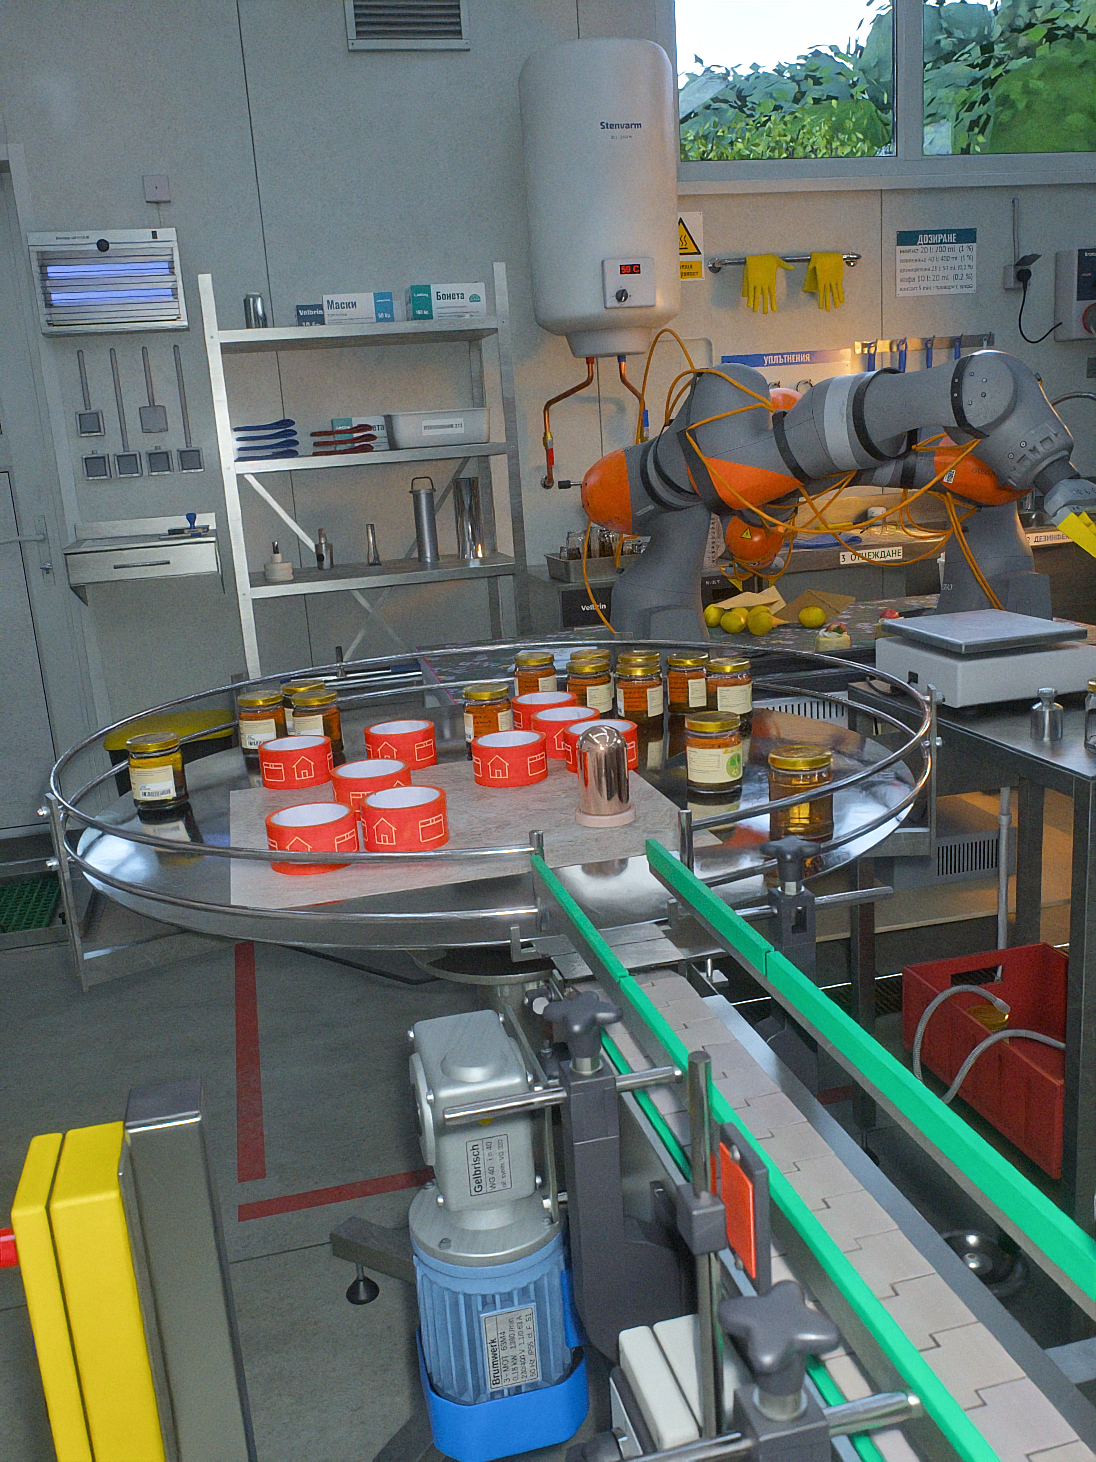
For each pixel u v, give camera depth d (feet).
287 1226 7.009
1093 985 4.950
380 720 6.505
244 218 12.191
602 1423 5.478
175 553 11.595
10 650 13.147
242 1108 8.289
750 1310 1.473
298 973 10.337
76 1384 2.240
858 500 14.272
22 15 11.392
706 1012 3.080
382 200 12.452
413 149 12.418
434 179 12.524
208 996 10.022
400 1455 4.898
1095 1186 5.175
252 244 12.257
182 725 12.178
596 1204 2.319
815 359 13.833
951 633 5.886
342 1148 7.742
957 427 5.514
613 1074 2.272
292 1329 6.192
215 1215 2.303
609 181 11.461
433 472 13.141
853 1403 1.523
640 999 2.562
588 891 3.935
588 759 4.491
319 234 12.382
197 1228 2.293
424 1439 4.968
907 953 9.918
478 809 4.851
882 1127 7.564
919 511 14.480
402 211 12.518
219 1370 2.366
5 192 12.122
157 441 12.438
